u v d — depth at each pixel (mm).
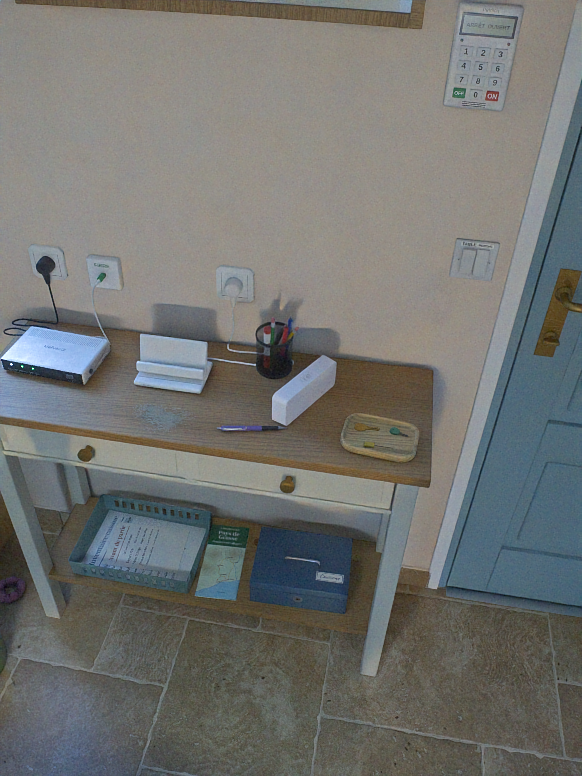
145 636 1901
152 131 1317
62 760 1636
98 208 1445
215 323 1582
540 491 1745
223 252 1460
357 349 1558
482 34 1091
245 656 1865
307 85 1213
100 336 1606
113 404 1421
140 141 1334
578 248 1315
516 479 1725
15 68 1283
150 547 1888
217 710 1746
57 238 1510
